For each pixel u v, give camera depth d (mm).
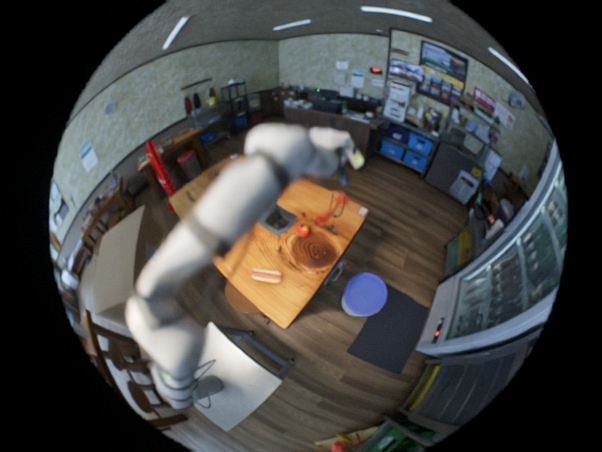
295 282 626
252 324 1081
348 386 745
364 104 2848
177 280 154
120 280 642
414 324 1020
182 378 95
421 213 1838
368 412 542
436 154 1867
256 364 465
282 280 630
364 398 650
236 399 331
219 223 158
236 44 2054
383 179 2264
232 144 3097
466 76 940
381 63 2160
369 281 1089
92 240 852
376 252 1506
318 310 1176
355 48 2157
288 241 749
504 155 1205
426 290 1209
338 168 381
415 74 1489
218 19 722
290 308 557
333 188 2097
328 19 1271
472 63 659
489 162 1368
